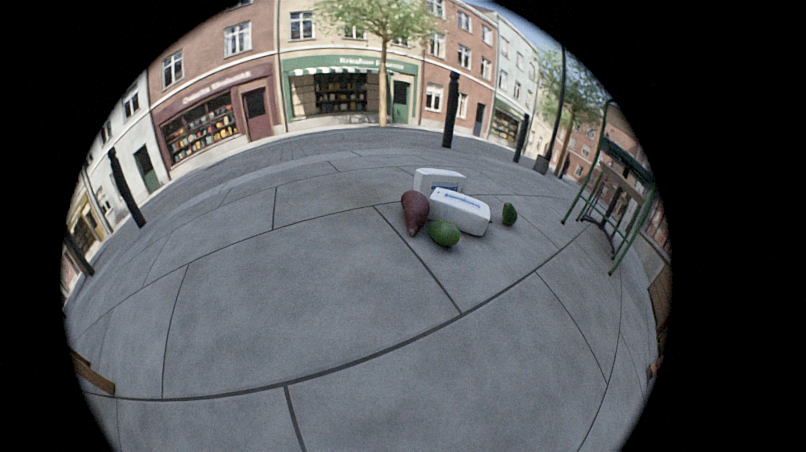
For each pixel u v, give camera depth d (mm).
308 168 850
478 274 343
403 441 167
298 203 553
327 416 189
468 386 207
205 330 257
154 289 317
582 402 127
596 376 144
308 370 230
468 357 235
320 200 557
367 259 370
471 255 381
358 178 692
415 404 199
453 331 265
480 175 870
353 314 289
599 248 487
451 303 299
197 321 267
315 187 641
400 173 747
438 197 426
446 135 1424
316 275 344
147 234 618
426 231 436
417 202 397
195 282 335
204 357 223
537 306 283
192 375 197
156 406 132
